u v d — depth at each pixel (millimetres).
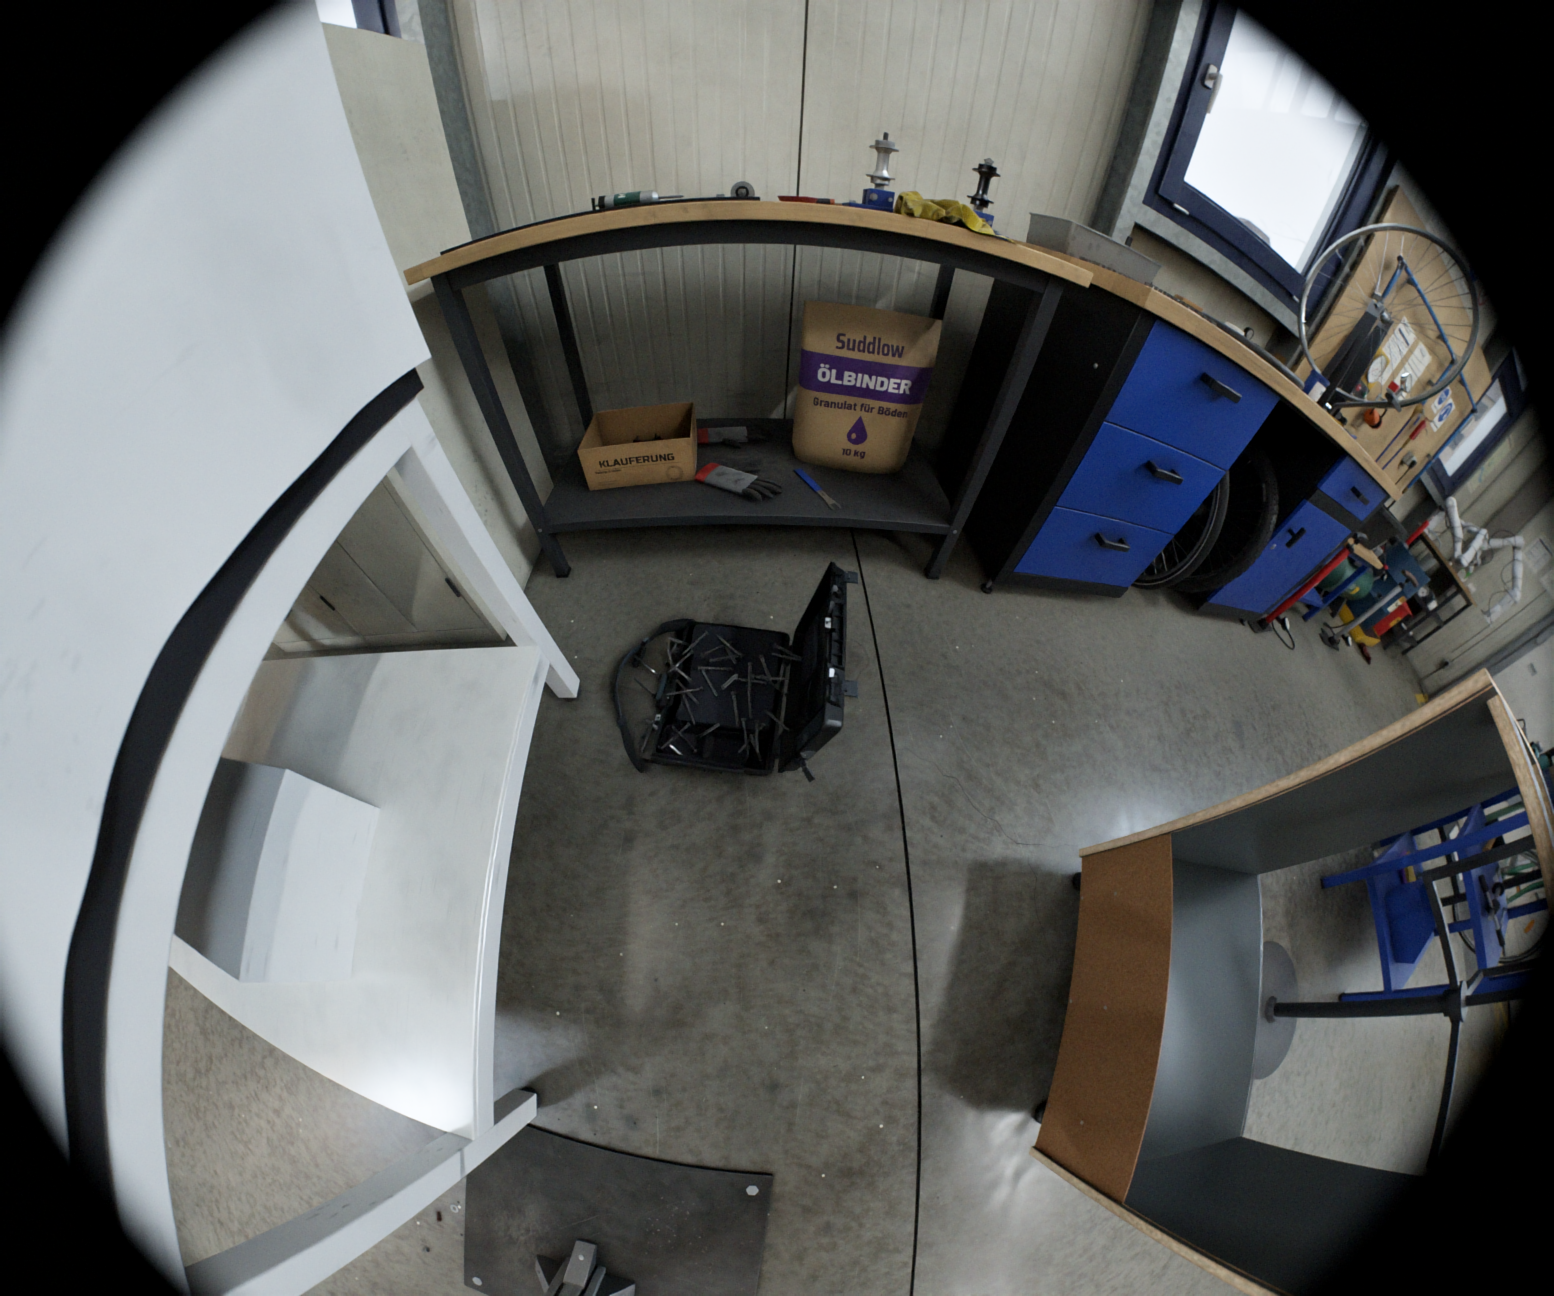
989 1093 527
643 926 709
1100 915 552
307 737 624
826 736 629
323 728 637
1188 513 745
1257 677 1009
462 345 546
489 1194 390
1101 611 1121
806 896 742
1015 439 873
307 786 417
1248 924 455
